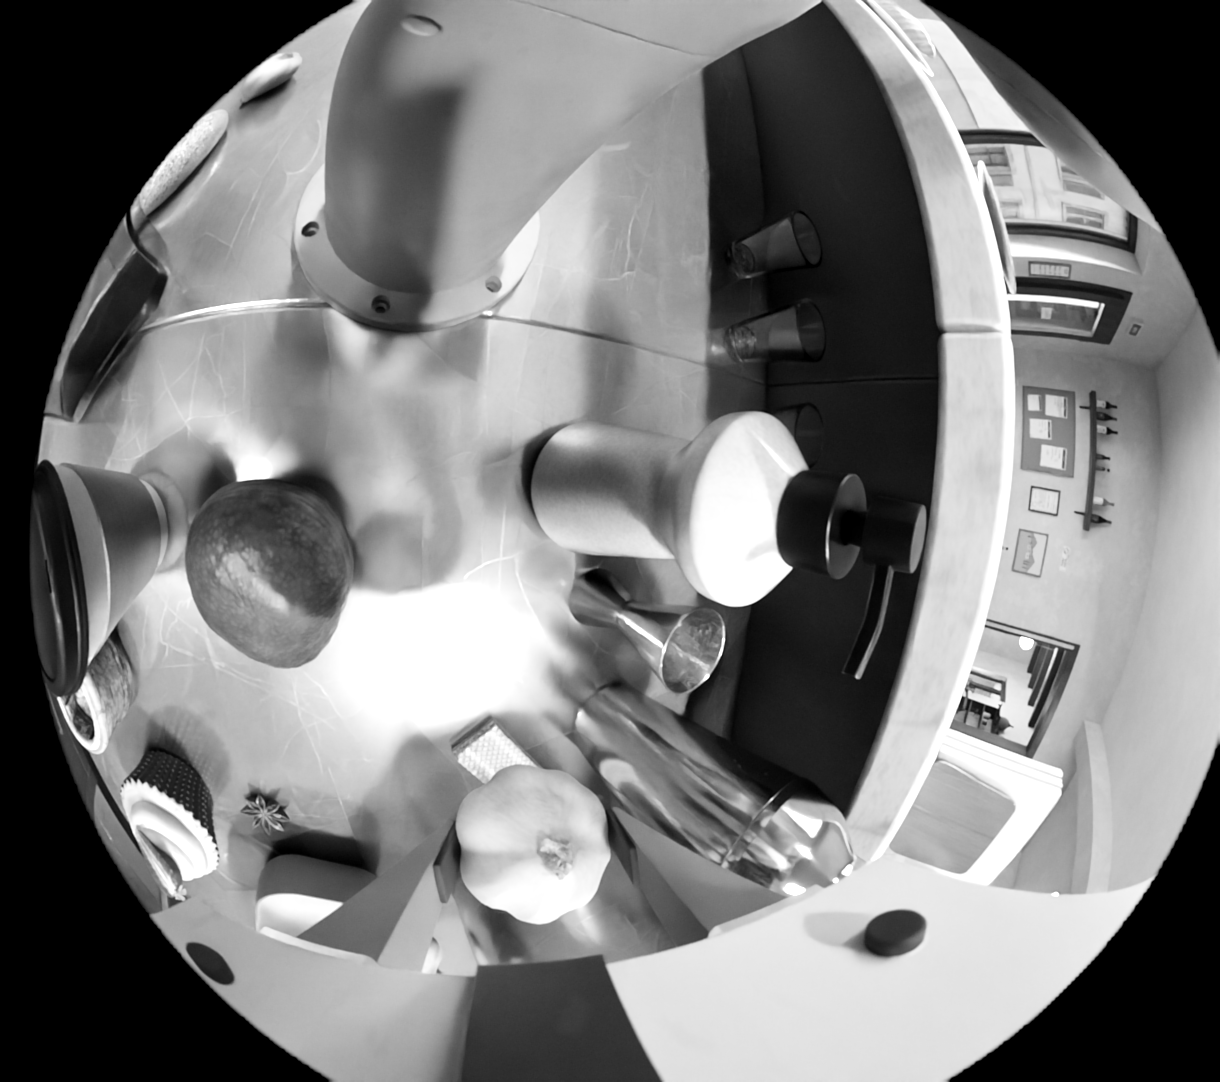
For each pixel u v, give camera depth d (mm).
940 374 136
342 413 134
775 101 220
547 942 143
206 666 103
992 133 522
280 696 130
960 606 140
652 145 190
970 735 3128
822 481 98
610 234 193
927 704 153
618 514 148
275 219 83
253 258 84
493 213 89
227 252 73
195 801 78
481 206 83
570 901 79
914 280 197
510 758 209
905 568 85
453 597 183
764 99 227
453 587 182
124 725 58
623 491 144
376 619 159
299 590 100
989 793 187
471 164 62
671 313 234
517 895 73
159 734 78
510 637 208
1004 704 5256
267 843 117
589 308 197
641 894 184
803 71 178
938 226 112
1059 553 2372
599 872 89
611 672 261
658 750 194
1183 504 848
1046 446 2364
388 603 162
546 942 143
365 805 161
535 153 64
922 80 67
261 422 110
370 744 162
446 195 72
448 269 119
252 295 91
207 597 77
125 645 67
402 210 75
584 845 86
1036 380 2315
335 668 148
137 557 57
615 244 197
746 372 293
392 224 81
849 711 284
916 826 240
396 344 141
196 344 79
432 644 180
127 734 59
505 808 86
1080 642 2160
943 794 220
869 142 176
